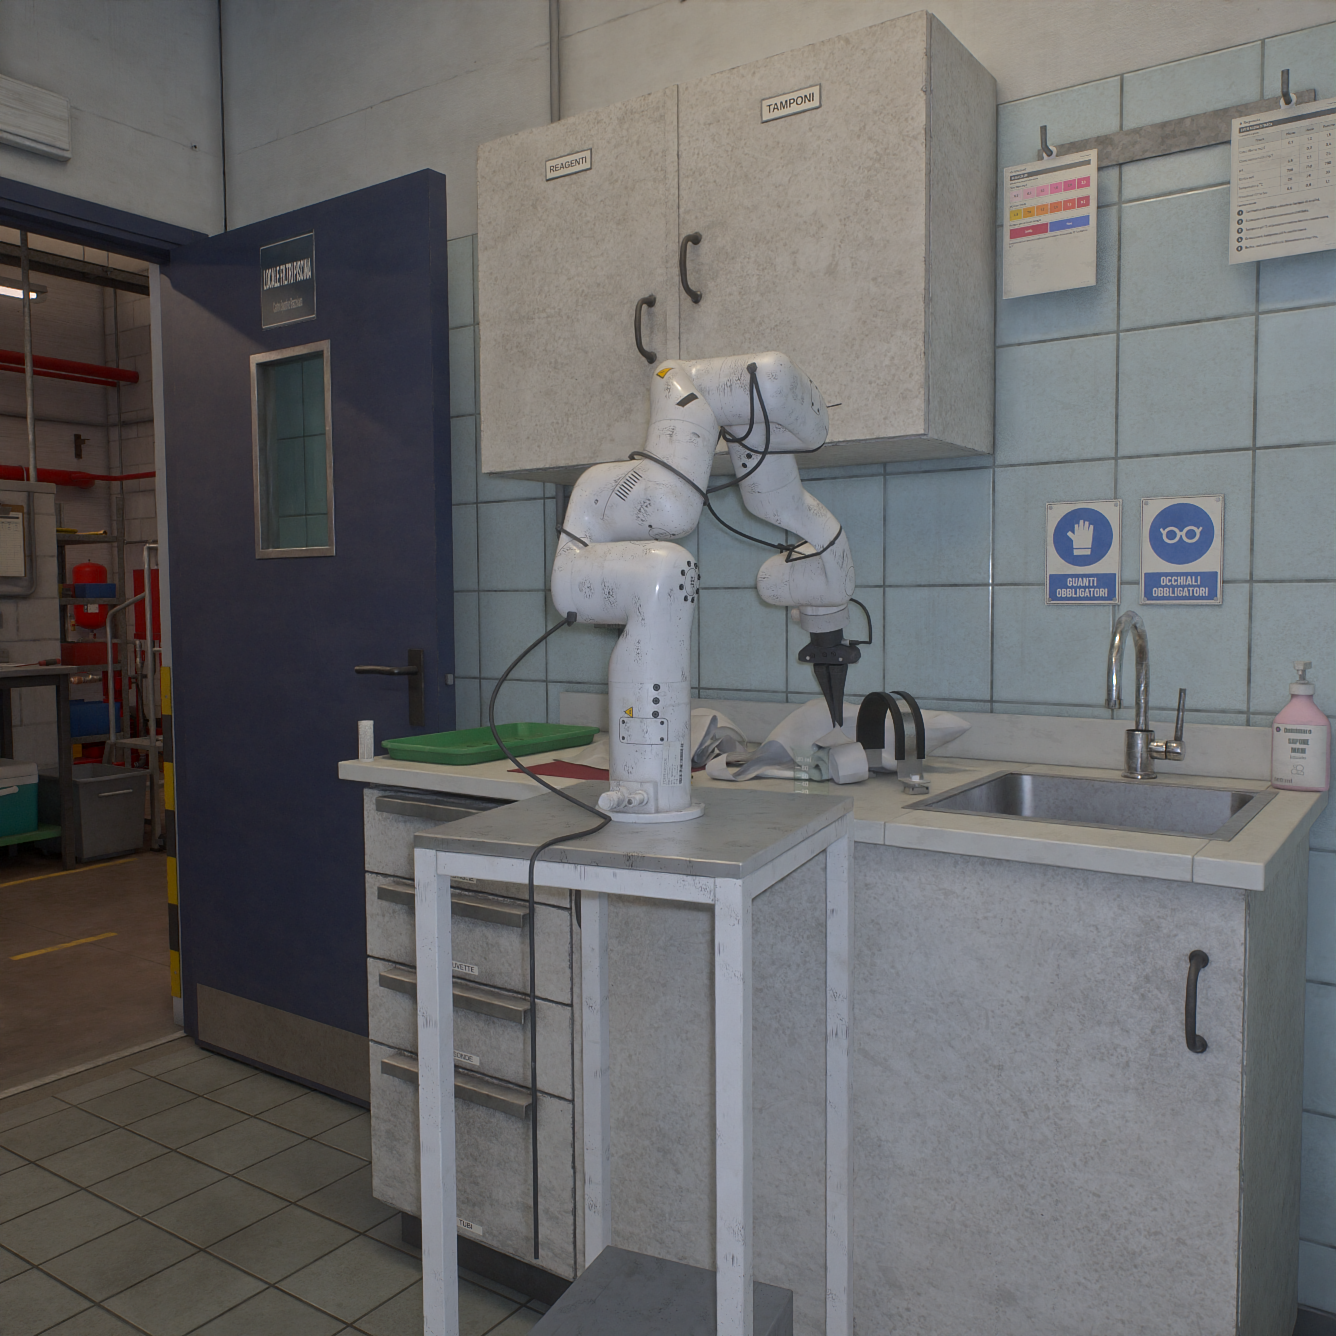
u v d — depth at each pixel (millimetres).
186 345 2983
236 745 2948
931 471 2070
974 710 2049
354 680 2670
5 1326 1933
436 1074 1270
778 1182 1638
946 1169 1495
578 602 1352
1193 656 1843
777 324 1888
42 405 8621
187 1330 1919
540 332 2167
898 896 1513
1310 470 1739
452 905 1925
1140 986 1348
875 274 1789
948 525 2058
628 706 1322
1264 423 1770
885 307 1782
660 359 2019
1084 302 1908
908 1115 1521
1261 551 1781
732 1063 1127
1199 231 1806
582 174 2093
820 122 1827
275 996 2908
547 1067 1871
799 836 1273
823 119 1824
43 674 5056
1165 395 1846
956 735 1874
